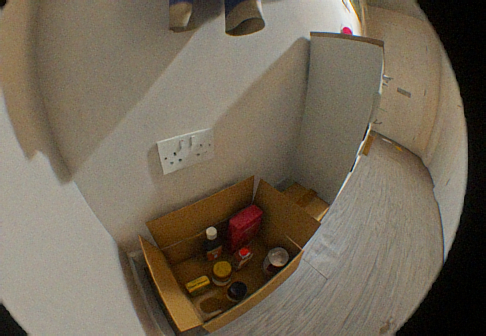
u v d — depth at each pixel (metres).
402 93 1.103
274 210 0.495
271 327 0.283
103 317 0.113
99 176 0.297
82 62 0.188
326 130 0.535
